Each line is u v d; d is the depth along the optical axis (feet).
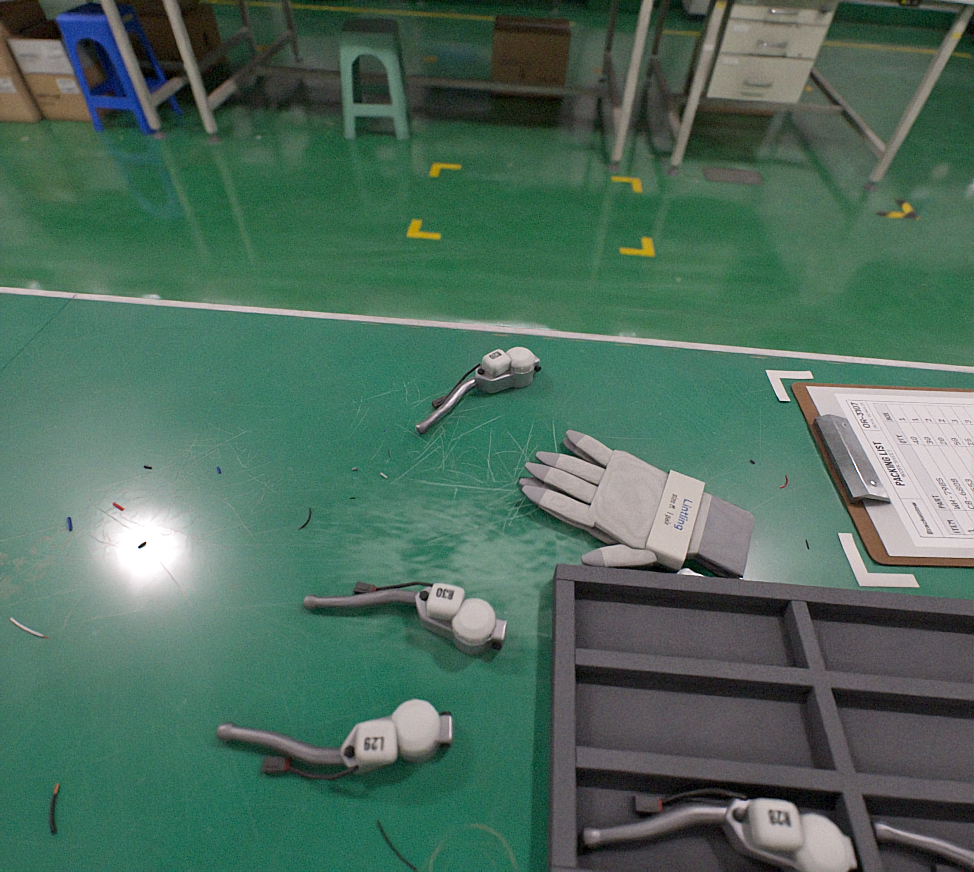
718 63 7.884
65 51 8.849
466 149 9.448
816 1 7.266
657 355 2.064
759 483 1.695
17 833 1.063
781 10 7.370
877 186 9.143
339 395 1.869
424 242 7.465
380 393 1.883
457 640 1.296
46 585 1.395
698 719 1.227
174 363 1.941
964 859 1.039
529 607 1.412
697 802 1.124
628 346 2.091
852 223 8.285
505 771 1.171
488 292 6.776
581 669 1.268
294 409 1.821
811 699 1.236
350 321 2.126
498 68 10.826
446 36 13.770
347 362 1.976
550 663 1.322
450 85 10.138
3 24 8.711
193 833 1.078
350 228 7.635
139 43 10.921
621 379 1.972
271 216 7.777
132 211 7.739
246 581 1.426
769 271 7.334
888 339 6.489
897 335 6.546
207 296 6.531
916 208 8.686
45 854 1.045
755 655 1.325
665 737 1.201
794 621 1.338
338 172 8.725
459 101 10.904
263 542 1.501
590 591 1.418
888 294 7.097
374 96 10.923
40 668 1.265
